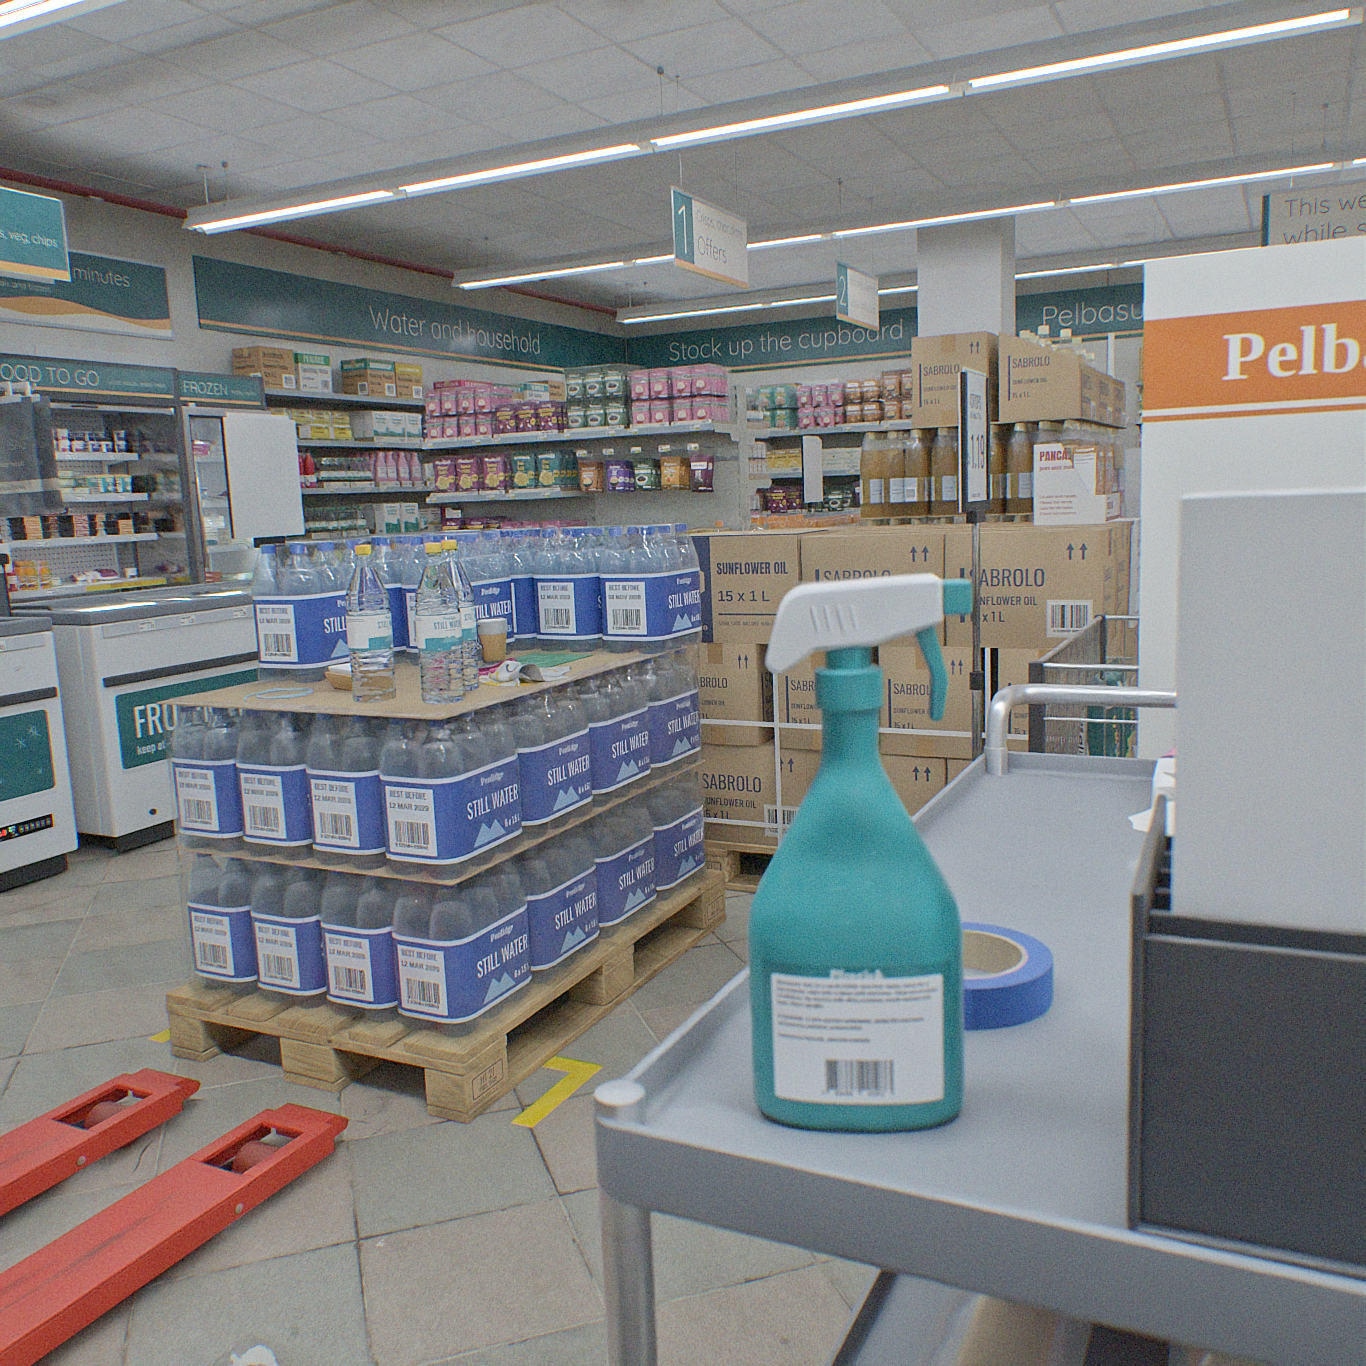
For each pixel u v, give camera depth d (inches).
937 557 127.15
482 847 94.20
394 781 91.96
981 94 254.68
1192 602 19.93
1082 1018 28.21
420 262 406.61
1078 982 30.23
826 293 428.40
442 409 312.32
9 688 152.64
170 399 282.65
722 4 202.59
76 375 260.76
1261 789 19.93
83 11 161.05
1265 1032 18.78
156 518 293.34
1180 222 393.77
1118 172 325.18
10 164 275.75
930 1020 23.19
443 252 392.41
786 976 23.35
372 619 96.28
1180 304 51.58
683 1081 25.95
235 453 119.70
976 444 108.08
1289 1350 17.77
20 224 166.92
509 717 110.27
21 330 283.02
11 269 165.95
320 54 216.89
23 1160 83.11
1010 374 157.78
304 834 98.25
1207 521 19.66
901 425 354.25
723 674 139.89
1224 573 19.67
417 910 99.51
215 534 316.39
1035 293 456.97
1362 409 49.23
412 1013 94.80
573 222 357.08
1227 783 20.13
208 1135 92.09
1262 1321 17.88
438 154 281.95
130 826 169.21
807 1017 23.33
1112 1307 18.86
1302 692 19.47
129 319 308.39
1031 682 83.50
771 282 474.70
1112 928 33.74
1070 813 45.46
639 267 432.05
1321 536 19.02
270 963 100.89
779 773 138.53
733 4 202.24
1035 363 156.23
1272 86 257.56
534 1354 67.03
